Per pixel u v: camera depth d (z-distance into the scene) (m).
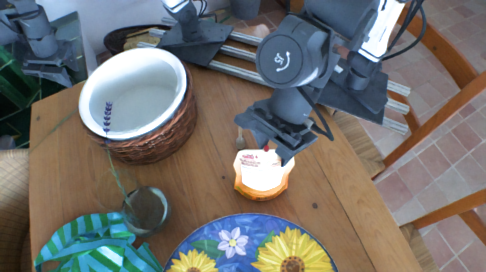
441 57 0.689
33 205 0.578
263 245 0.515
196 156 0.641
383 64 1.829
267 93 0.729
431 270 0.762
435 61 1.863
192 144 0.657
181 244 0.501
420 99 1.672
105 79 0.636
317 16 0.290
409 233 0.829
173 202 0.587
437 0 2.316
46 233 0.545
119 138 0.525
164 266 0.519
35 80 1.177
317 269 0.480
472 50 1.944
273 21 2.059
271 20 2.066
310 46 0.243
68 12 1.547
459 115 1.606
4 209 0.764
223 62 0.789
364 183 0.599
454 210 0.684
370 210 0.567
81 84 0.768
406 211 1.305
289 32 0.240
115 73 0.652
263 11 2.129
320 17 0.288
